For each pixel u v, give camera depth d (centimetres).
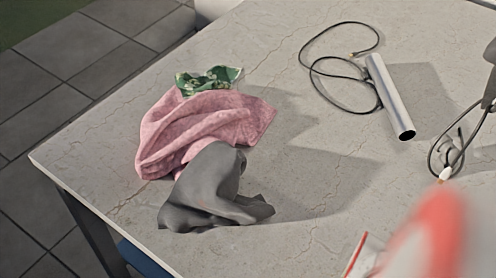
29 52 213.1
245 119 86.7
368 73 99.2
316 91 94.1
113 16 237.8
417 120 89.6
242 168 75.2
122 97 89.8
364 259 42.1
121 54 215.5
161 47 221.0
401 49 106.3
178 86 89.6
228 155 72.0
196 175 71.8
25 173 164.1
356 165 80.6
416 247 8.9
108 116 85.9
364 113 89.6
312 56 102.5
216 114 81.2
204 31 107.2
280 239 69.4
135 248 121.3
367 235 48.2
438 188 10.0
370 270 40.6
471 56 105.8
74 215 95.3
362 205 74.7
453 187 78.3
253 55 101.6
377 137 85.7
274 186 76.4
